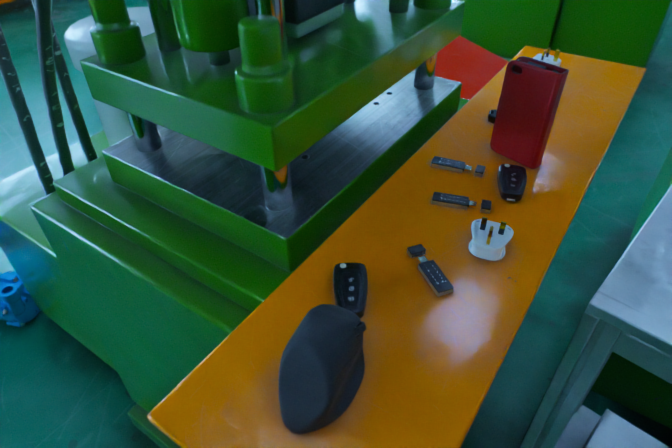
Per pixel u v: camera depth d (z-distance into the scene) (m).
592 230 1.833
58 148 0.931
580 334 0.573
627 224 1.853
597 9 2.568
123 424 1.294
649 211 1.413
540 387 1.345
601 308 0.537
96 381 1.395
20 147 2.410
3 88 2.951
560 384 0.635
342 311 0.471
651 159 2.185
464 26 2.990
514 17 2.797
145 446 1.247
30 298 1.537
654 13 2.437
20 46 3.497
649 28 2.482
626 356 0.546
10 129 2.554
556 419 0.673
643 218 1.510
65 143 0.931
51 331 1.536
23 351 1.480
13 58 3.322
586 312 0.553
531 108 0.686
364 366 0.472
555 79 0.641
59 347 1.488
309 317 0.445
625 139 2.319
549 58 0.994
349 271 0.556
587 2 2.577
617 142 2.301
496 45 2.941
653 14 2.442
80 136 1.059
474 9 2.902
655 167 2.136
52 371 1.424
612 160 2.186
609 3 2.523
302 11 0.697
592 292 1.601
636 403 1.199
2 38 0.826
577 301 1.574
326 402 0.416
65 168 0.958
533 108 0.684
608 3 2.526
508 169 0.704
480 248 0.579
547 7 2.672
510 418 1.279
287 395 0.428
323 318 0.446
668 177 1.291
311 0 0.704
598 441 0.974
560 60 0.983
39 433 1.281
